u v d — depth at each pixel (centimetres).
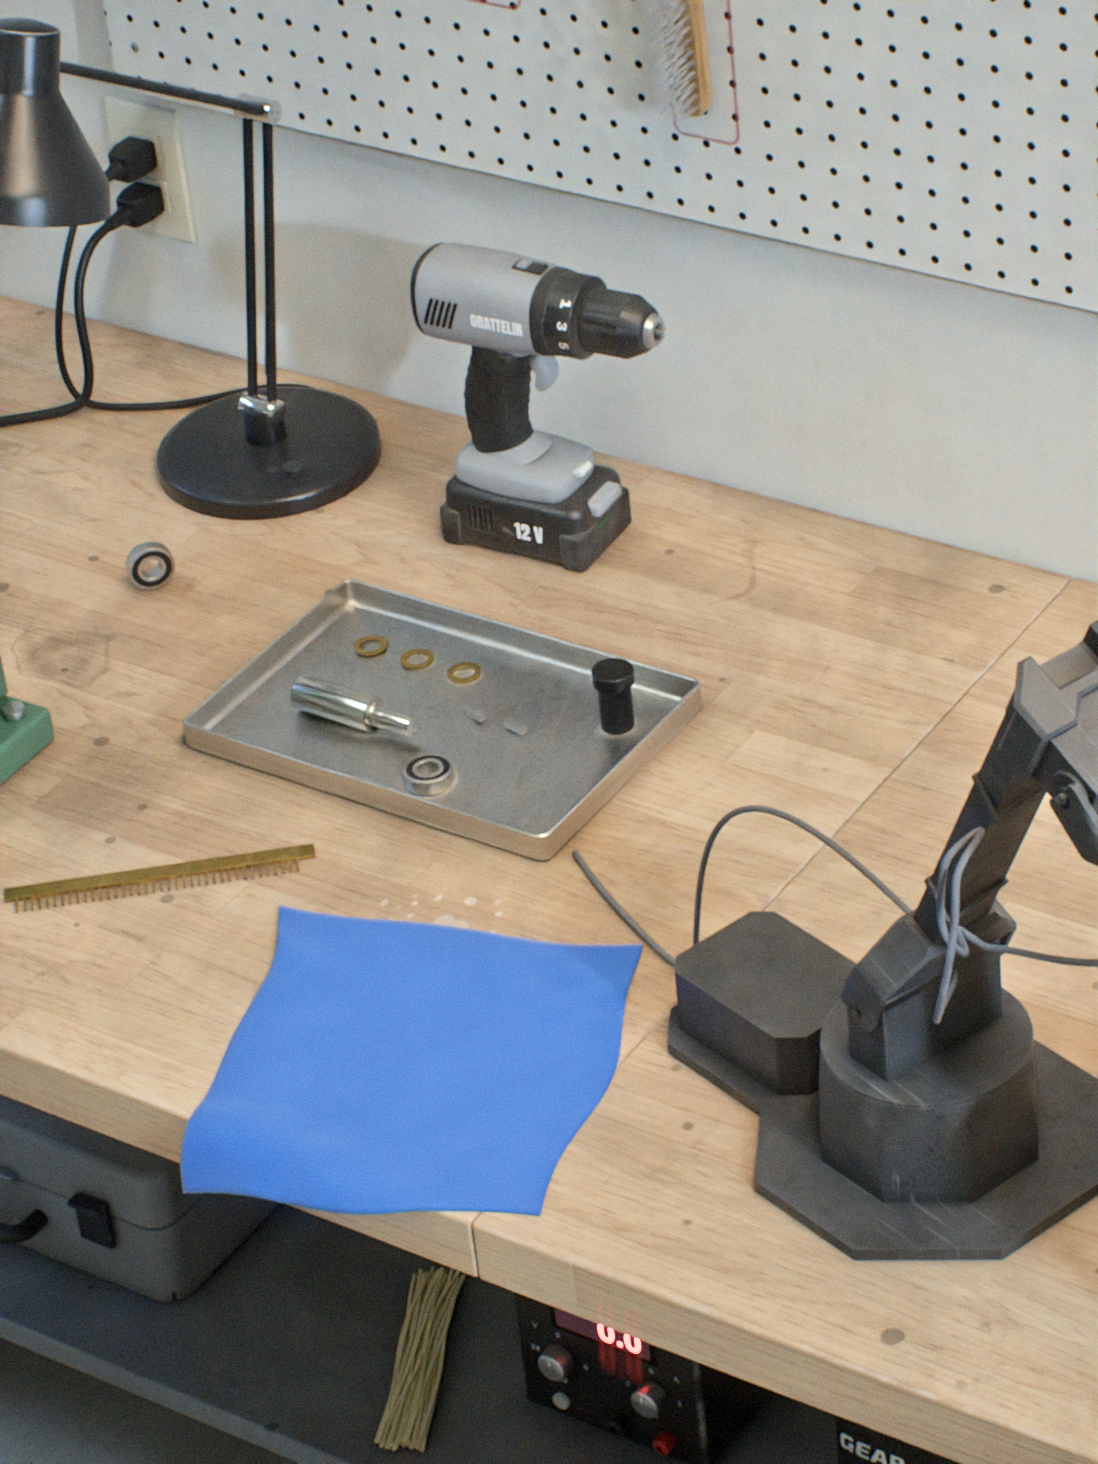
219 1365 338.1
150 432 322.3
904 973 234.0
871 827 273.0
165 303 333.0
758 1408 326.6
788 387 301.0
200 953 268.5
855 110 280.8
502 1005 261.3
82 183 279.7
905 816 273.7
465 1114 253.1
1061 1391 229.7
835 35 278.4
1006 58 271.7
